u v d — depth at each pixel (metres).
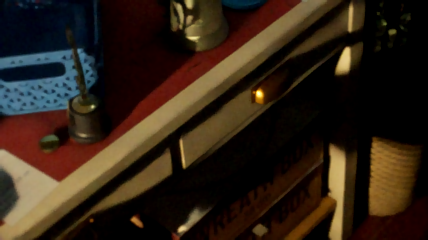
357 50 1.842
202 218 1.723
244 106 1.624
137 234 1.806
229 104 1.586
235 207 1.807
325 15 1.704
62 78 1.424
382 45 1.861
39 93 1.438
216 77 1.508
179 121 1.461
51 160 1.386
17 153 1.399
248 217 1.863
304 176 1.973
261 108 1.674
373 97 1.964
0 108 1.450
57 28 1.603
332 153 2.023
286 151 1.864
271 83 1.636
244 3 1.626
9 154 1.397
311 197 2.044
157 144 1.478
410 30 1.896
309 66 1.736
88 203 1.407
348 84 1.874
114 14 1.638
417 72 2.041
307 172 1.981
